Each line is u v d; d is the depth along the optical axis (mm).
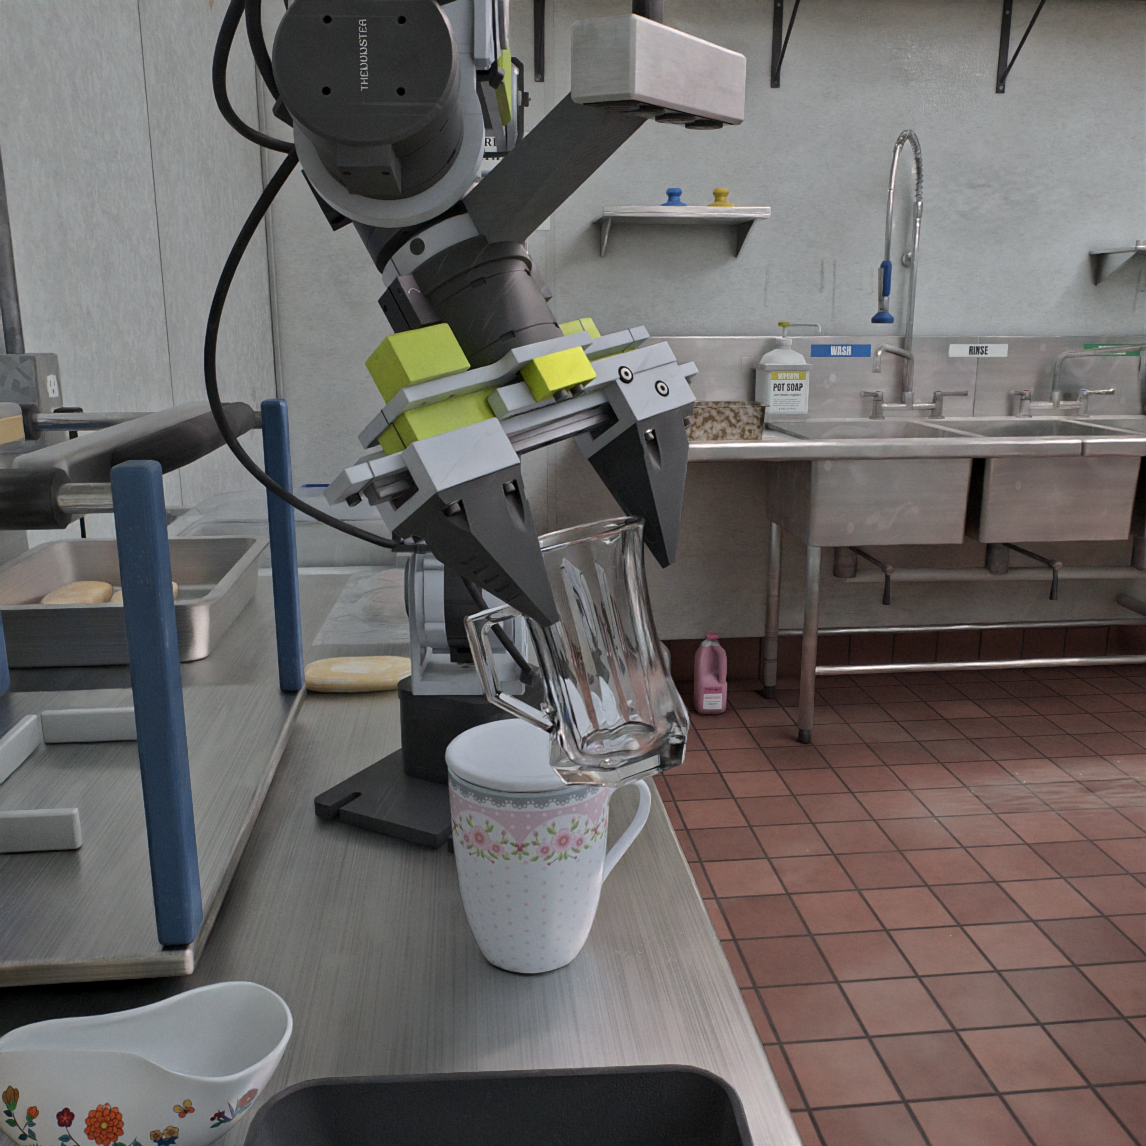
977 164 3377
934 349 3475
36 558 1210
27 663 1012
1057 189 3424
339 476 382
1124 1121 1674
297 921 595
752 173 3308
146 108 1985
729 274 3372
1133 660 3203
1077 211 3448
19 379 1299
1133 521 3139
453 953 565
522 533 416
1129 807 2740
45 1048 439
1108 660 3194
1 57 1356
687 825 2641
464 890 544
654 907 609
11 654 1007
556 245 3293
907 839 2572
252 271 2959
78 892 575
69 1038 442
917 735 3207
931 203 3390
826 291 3418
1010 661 3164
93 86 1698
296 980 542
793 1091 1737
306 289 3242
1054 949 2127
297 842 684
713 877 2397
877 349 3178
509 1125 409
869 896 2320
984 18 3277
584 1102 411
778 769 2966
